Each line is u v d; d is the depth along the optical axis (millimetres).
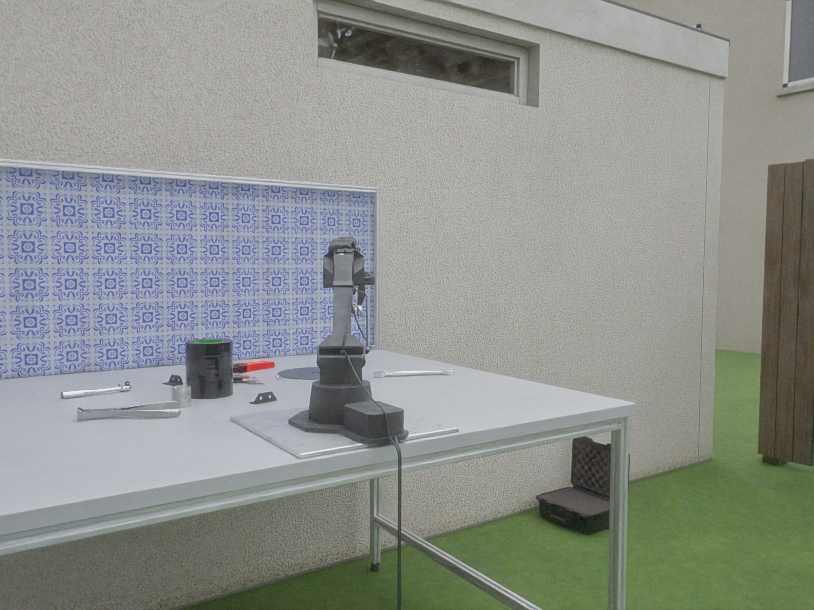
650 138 3787
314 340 2573
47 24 2102
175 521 2401
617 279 3690
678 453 4087
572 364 3522
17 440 1328
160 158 2309
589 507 3175
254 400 1711
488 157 3130
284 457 1219
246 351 2422
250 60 2469
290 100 2565
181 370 2168
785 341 4052
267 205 2445
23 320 2035
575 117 3440
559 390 1865
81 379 2000
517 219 3252
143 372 2127
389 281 2857
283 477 1179
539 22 3237
